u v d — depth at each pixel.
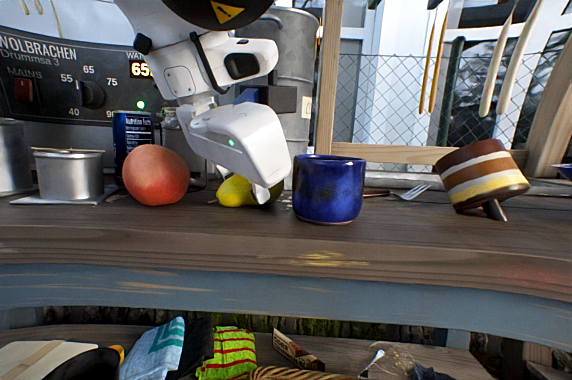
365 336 1.192
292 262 0.296
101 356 0.578
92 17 0.514
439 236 0.321
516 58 0.629
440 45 0.630
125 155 0.455
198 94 0.300
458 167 0.405
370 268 0.295
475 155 0.394
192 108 0.364
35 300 0.359
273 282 0.346
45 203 0.369
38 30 0.522
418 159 0.712
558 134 0.666
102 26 0.516
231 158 0.329
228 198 0.374
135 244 0.298
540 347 0.913
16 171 0.416
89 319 1.222
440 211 0.432
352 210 0.331
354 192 0.326
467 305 0.342
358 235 0.311
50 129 0.552
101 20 0.514
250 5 0.180
